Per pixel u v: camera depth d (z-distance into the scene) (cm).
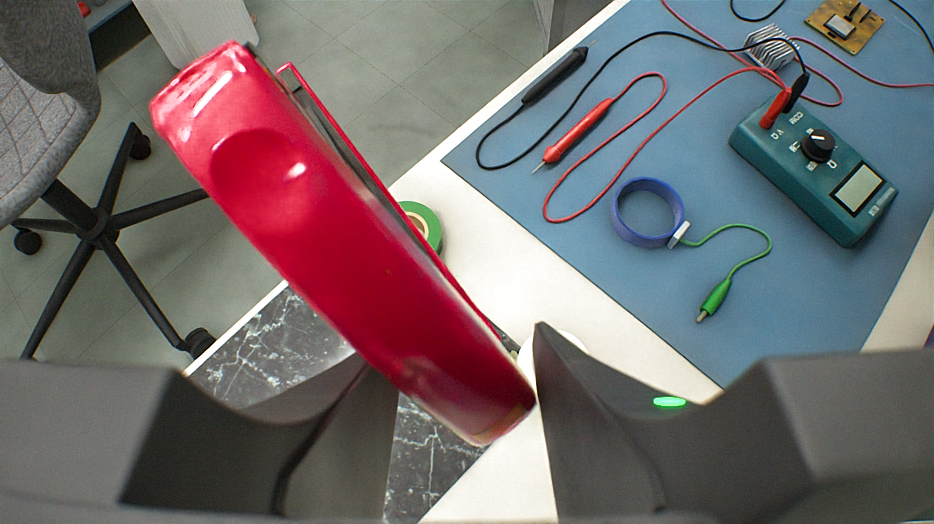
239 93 7.3
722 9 59.5
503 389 12.6
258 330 44.9
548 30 142.9
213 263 134.8
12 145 85.8
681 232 45.2
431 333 10.2
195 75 7.5
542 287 45.9
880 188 45.1
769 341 43.0
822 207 45.5
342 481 8.9
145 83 163.0
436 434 41.0
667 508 6.1
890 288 44.5
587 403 9.4
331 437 8.2
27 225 126.6
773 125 48.3
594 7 134.8
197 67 7.5
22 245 132.4
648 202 48.8
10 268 136.3
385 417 12.8
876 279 44.9
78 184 147.3
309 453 7.2
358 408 10.0
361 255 8.7
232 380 43.2
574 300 45.3
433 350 10.4
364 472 10.6
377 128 150.8
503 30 165.6
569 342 12.6
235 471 5.1
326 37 167.2
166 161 149.1
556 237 47.6
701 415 5.2
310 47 165.6
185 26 140.8
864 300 44.1
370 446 11.2
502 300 45.5
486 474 39.8
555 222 48.1
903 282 44.8
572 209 48.7
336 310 9.1
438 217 49.0
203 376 43.3
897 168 49.8
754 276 45.5
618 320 44.5
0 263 137.1
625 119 52.9
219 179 7.6
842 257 45.9
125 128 155.4
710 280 45.4
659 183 47.7
